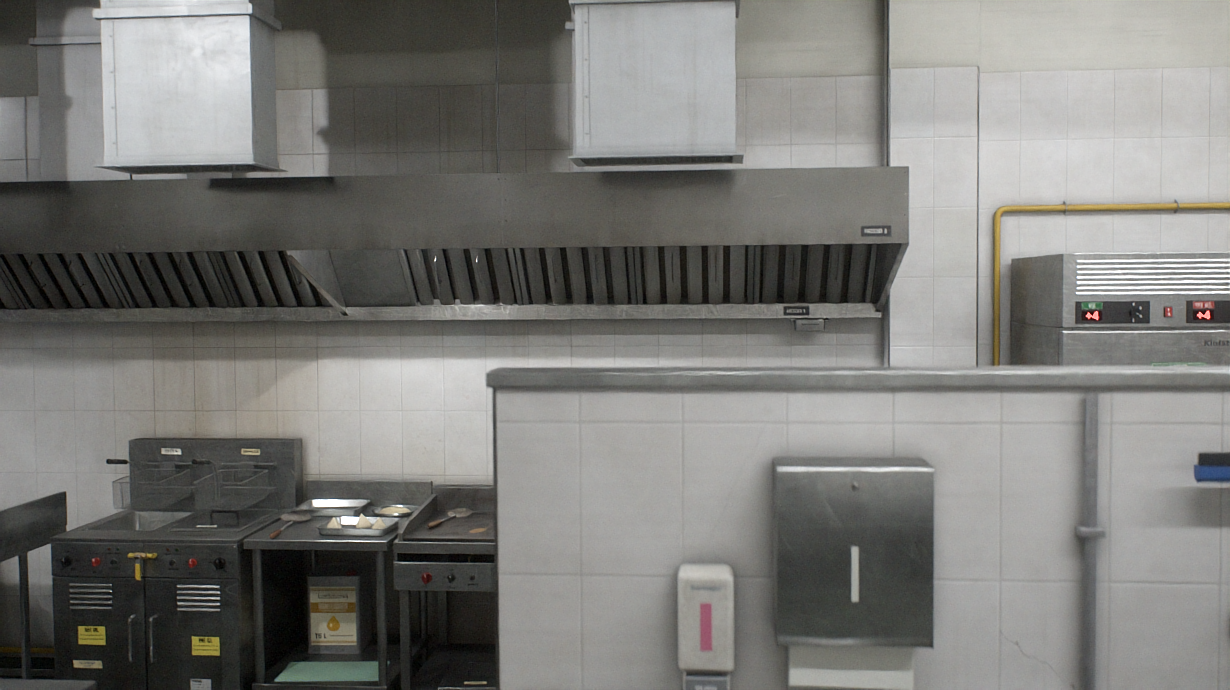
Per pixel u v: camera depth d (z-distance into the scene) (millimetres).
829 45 5082
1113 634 2151
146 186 4424
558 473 2231
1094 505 2115
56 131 4884
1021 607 2164
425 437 5323
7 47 5418
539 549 2241
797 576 2080
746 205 4225
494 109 5227
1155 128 4975
